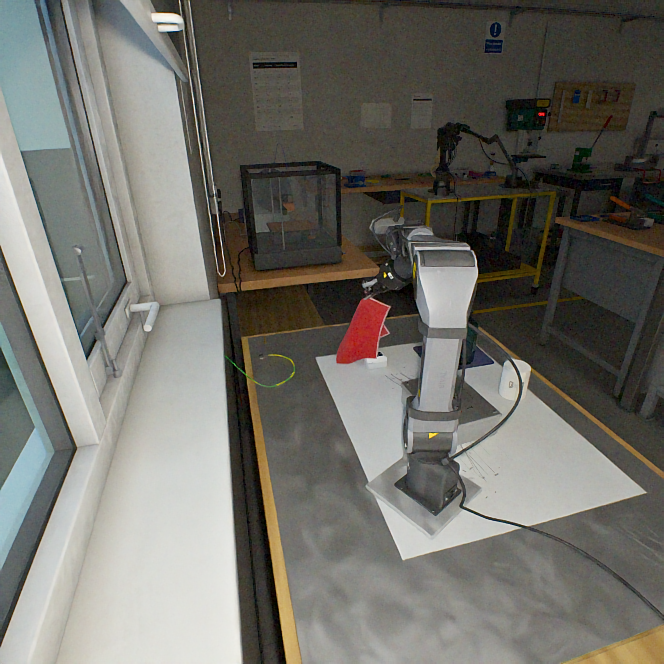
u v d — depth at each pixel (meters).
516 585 0.616
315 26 3.419
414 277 0.610
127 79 0.910
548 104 3.718
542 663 0.524
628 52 4.136
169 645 0.398
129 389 0.767
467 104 3.990
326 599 0.607
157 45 0.494
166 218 1.055
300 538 0.698
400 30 3.580
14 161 0.438
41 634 0.366
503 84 3.987
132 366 0.809
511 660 0.529
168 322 1.046
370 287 1.064
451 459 0.704
